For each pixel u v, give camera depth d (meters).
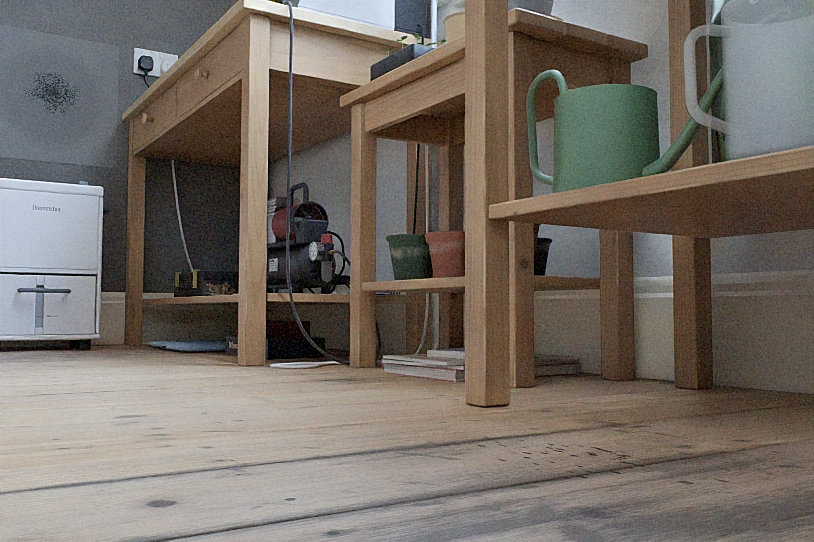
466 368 0.924
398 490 0.479
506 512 0.429
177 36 2.635
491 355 0.901
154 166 2.572
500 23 0.932
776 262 1.104
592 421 0.783
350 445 0.638
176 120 2.040
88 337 2.152
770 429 0.736
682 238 1.129
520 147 1.139
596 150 0.842
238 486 0.489
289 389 1.096
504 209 0.881
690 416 0.825
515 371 1.114
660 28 1.293
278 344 1.773
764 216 0.868
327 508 0.434
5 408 0.873
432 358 1.304
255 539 0.377
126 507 0.436
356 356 1.517
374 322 1.532
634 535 0.384
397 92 1.439
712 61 0.986
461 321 1.649
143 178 2.467
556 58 1.203
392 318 1.959
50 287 2.106
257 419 0.794
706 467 0.555
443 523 0.406
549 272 1.503
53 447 0.627
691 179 0.667
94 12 2.491
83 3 2.474
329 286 1.806
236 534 0.385
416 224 1.779
